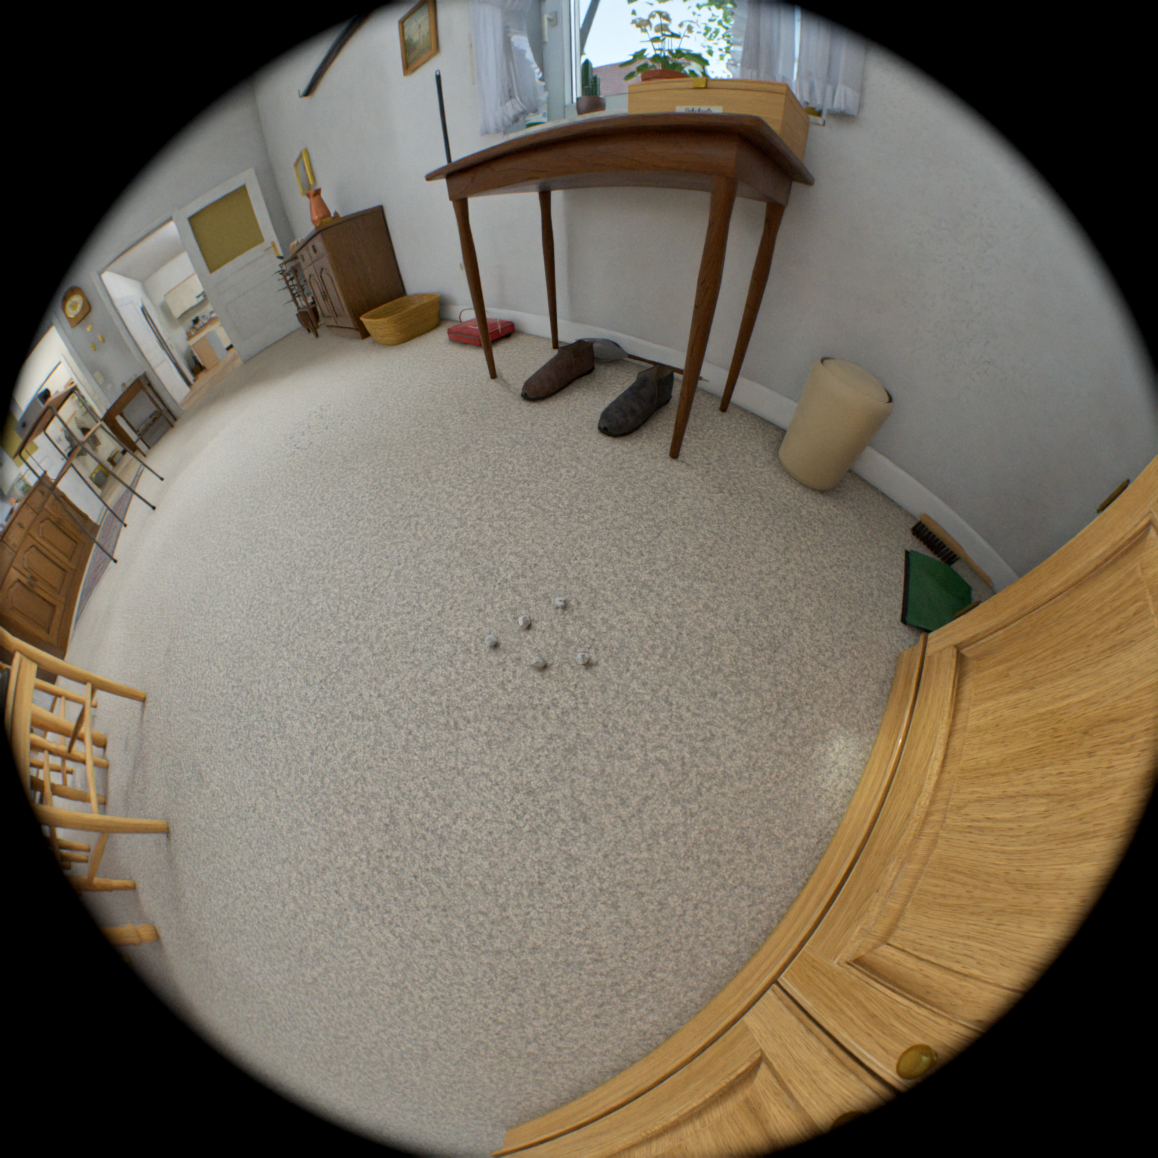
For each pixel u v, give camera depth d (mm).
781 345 647
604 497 658
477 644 506
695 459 720
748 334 617
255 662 470
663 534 610
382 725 434
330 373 1174
